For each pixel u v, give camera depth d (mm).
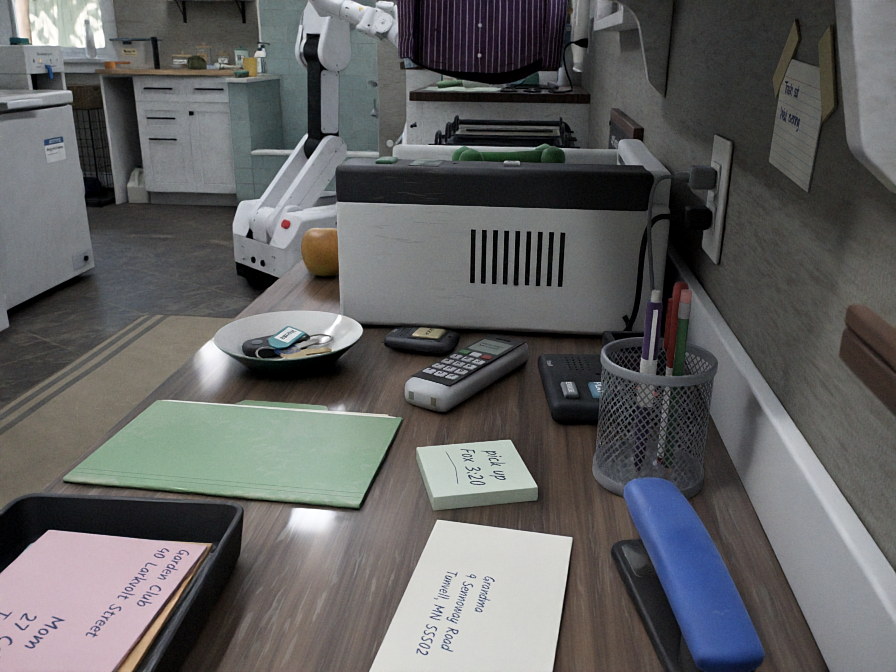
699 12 930
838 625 415
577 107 2802
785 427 530
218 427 683
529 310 904
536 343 894
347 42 3543
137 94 5402
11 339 3095
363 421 696
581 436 682
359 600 478
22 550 512
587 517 565
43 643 410
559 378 743
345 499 577
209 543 499
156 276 3948
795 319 551
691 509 468
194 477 604
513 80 2677
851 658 397
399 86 4948
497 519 561
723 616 397
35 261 3472
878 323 250
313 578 497
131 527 520
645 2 1111
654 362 572
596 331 903
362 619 462
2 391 2636
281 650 438
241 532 505
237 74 5128
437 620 458
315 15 3521
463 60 2647
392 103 4986
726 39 790
